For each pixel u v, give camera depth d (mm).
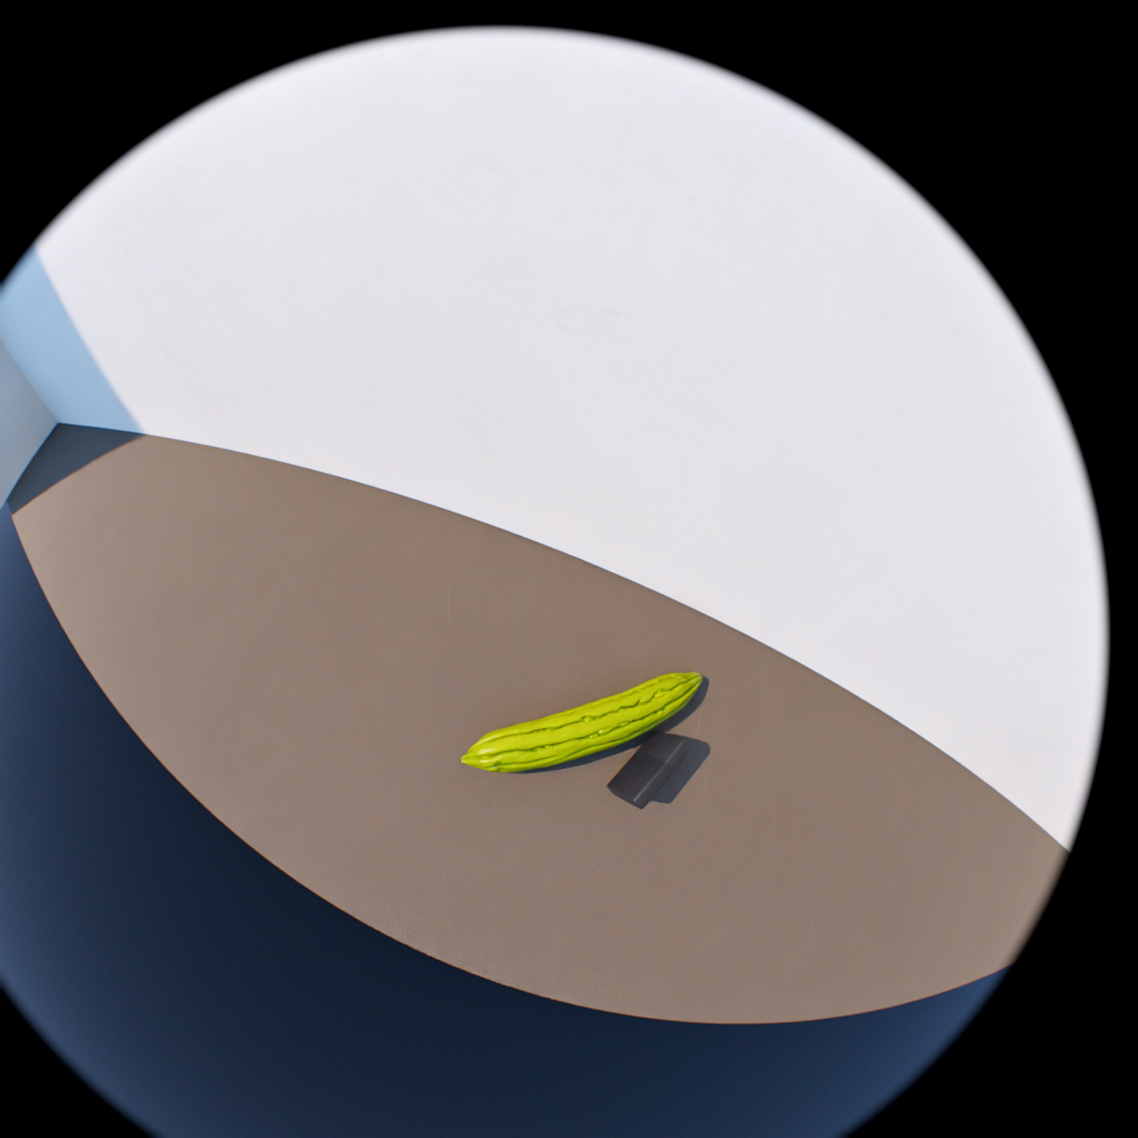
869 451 134
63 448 565
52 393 456
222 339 245
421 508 391
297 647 343
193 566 379
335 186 105
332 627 350
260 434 384
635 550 321
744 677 329
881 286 59
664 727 316
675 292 127
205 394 336
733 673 330
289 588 364
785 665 331
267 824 288
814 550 217
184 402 363
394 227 134
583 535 336
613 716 284
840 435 140
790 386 138
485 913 267
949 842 233
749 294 108
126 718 316
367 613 354
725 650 338
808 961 221
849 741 301
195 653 342
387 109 55
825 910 240
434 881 277
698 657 336
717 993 224
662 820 290
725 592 308
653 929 256
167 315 214
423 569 368
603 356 181
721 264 101
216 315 216
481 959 252
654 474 243
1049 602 70
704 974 234
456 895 273
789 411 150
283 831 287
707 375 161
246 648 344
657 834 286
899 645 225
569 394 216
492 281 159
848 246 54
